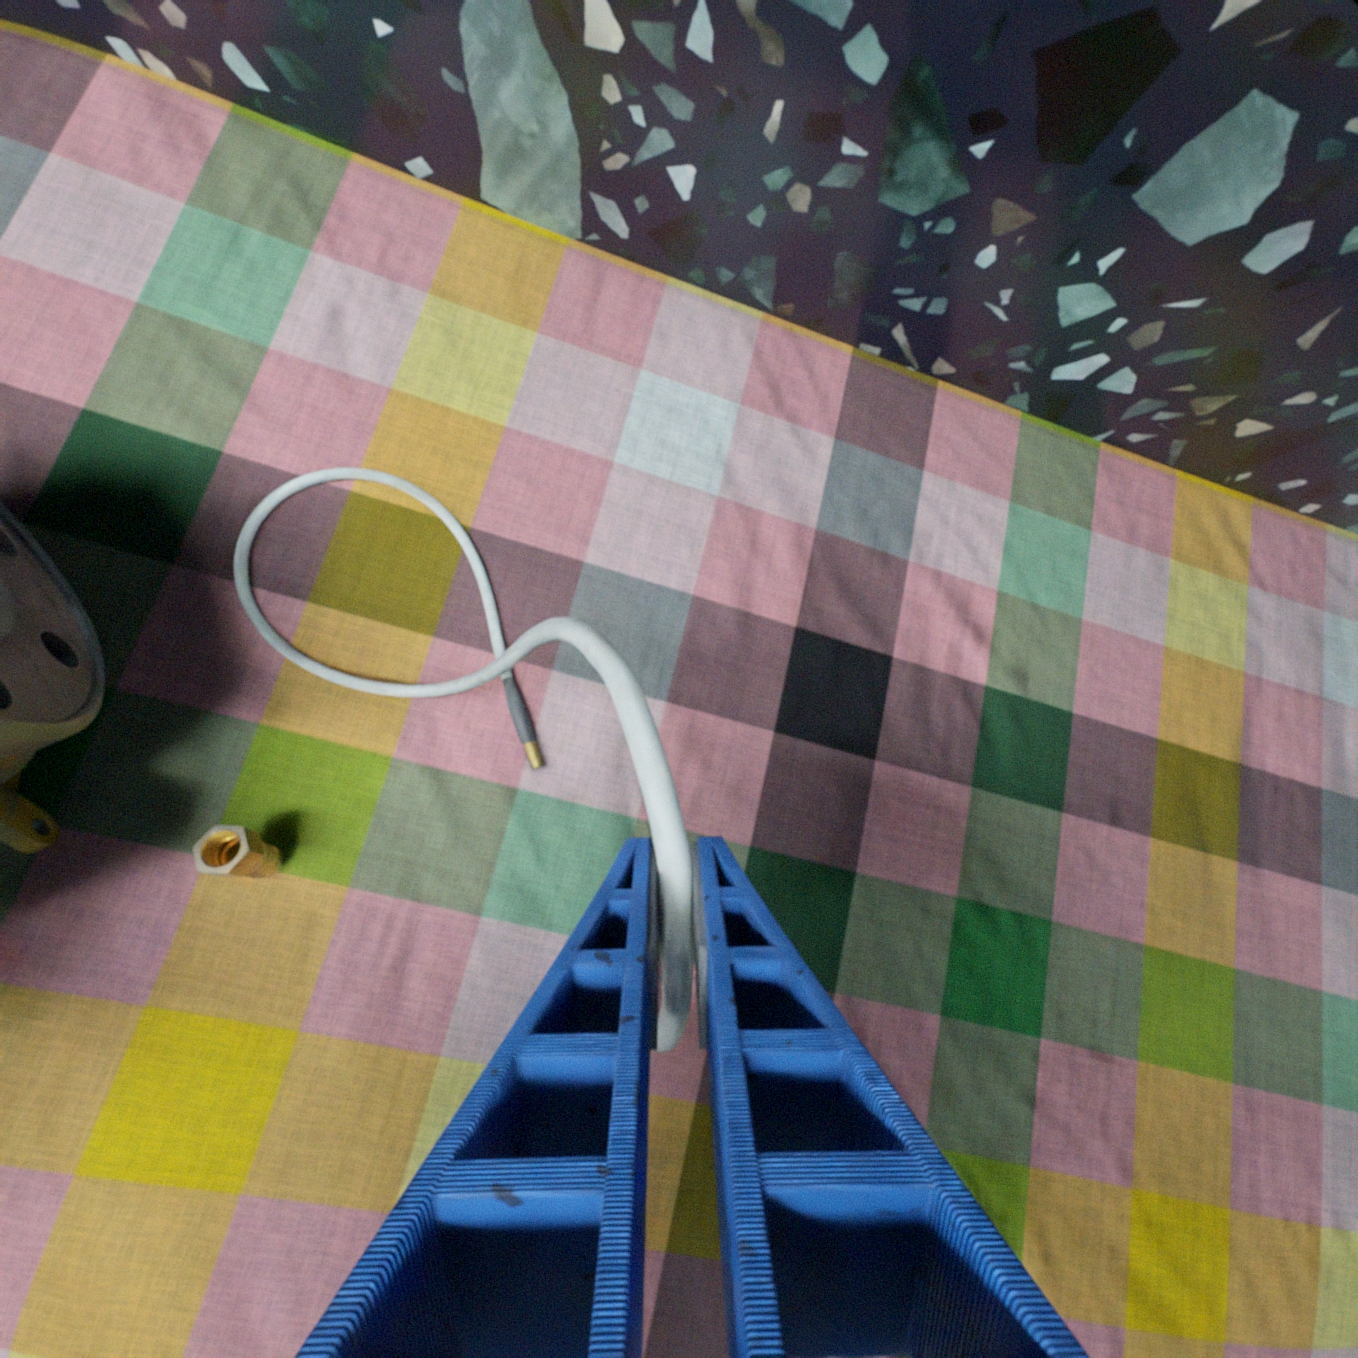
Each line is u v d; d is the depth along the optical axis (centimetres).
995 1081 30.1
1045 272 29.0
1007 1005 30.9
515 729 28.6
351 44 27.0
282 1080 24.6
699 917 8.0
